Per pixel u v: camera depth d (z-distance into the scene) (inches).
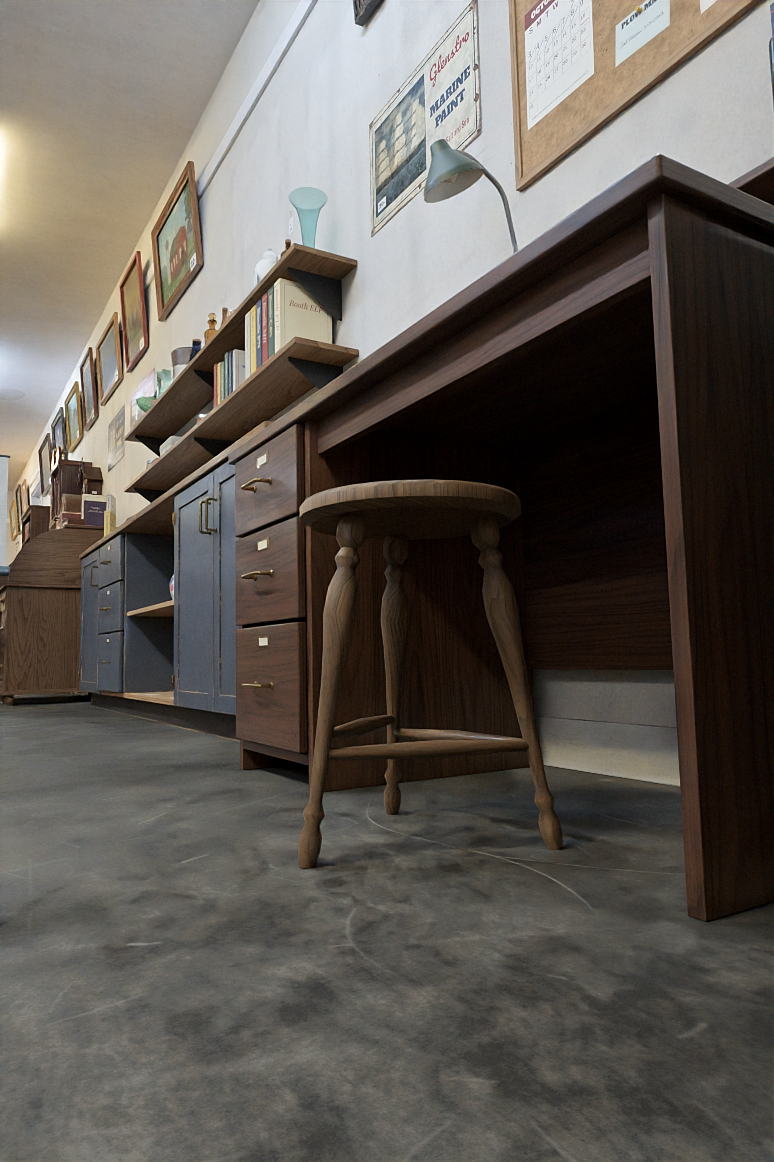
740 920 28.92
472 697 66.16
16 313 265.24
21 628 190.51
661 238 31.50
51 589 194.86
